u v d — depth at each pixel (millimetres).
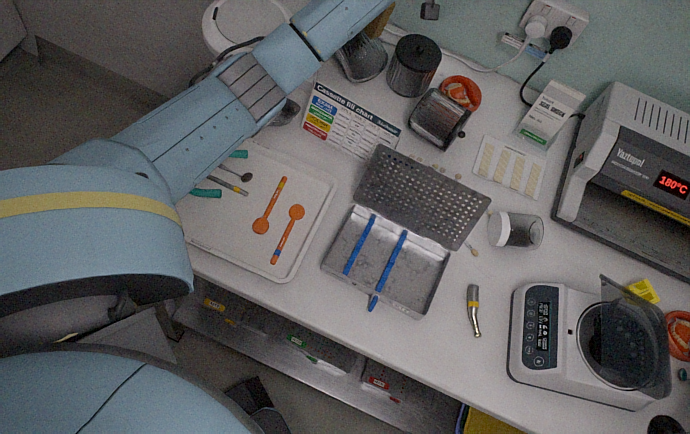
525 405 974
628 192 1115
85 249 366
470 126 1228
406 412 1545
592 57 1184
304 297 987
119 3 1678
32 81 2083
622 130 1100
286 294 983
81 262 362
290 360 1549
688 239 1140
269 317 1554
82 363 323
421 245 1069
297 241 1027
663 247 1120
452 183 960
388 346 976
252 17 921
